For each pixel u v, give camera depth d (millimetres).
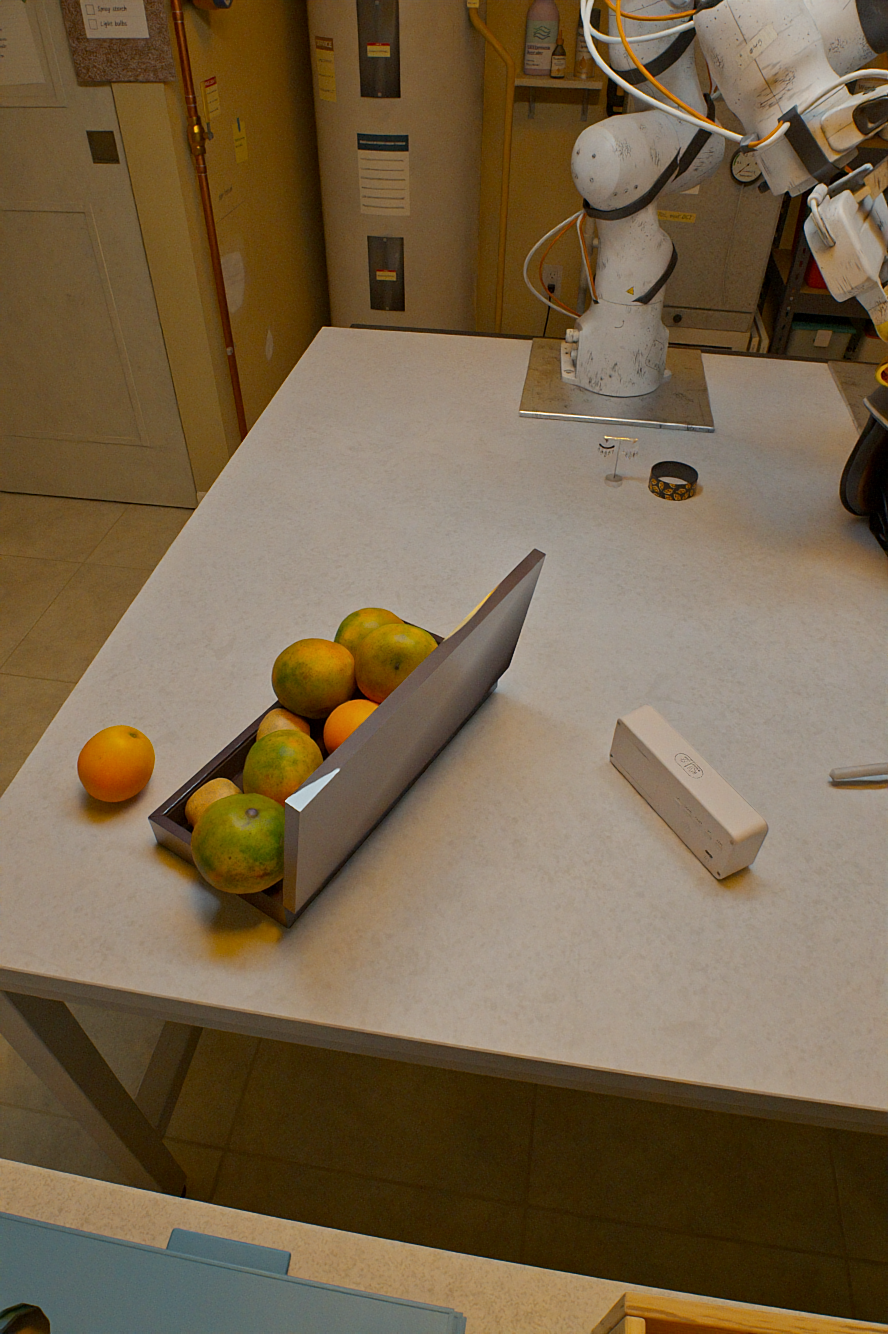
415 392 1364
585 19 765
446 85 2232
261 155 2318
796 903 678
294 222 2654
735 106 718
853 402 1333
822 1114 579
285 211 2561
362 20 2105
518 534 1065
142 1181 1085
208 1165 1227
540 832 729
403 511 1103
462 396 1354
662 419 1280
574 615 947
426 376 1410
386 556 1028
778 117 697
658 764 715
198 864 619
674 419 1280
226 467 1185
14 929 657
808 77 680
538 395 1337
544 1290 384
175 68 1782
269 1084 1315
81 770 715
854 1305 1098
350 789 588
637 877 696
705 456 1216
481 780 772
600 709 839
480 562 1020
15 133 1867
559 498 1128
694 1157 1238
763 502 1126
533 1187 1209
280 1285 365
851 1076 577
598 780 772
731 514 1103
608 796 759
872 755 795
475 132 2394
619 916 670
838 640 918
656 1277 1125
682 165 1130
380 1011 612
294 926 662
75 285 2097
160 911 670
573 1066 585
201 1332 351
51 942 649
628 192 1116
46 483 2545
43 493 2573
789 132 693
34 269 2084
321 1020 606
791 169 716
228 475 1169
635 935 657
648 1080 582
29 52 1747
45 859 705
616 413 1293
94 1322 353
